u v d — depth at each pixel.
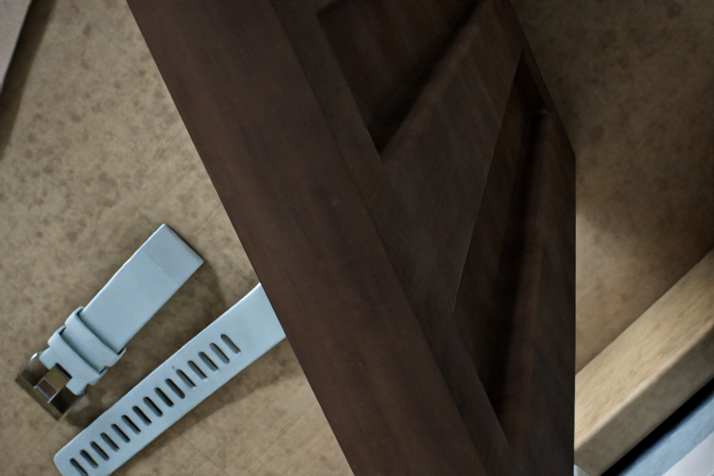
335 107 0.177
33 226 0.561
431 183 0.220
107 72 0.533
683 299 0.493
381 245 0.175
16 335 0.579
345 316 0.179
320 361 0.182
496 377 0.244
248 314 0.537
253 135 0.173
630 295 0.524
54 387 0.578
